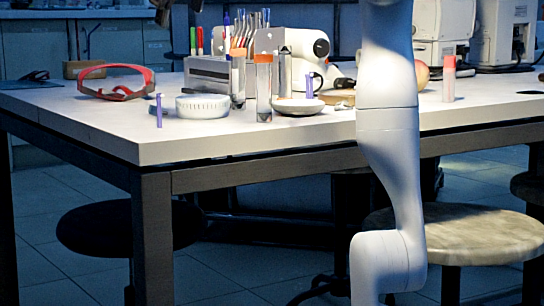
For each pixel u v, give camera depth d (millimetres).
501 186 4239
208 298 2722
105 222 1771
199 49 1923
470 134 1642
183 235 1743
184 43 3221
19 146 4712
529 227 1677
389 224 1701
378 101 1161
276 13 3087
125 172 1330
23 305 2688
